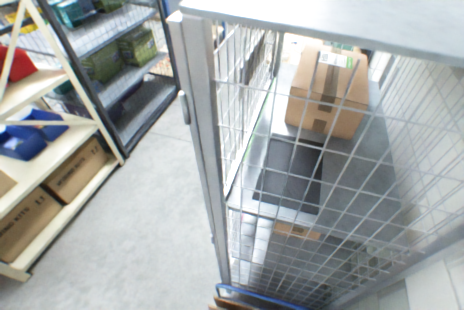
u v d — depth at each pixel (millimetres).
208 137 450
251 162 828
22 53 1300
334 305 1170
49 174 1554
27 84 1306
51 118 1628
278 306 1483
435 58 264
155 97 2570
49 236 1550
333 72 937
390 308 786
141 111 2401
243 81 360
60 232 1662
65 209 1677
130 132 2196
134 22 1894
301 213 714
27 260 1450
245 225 1147
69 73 1418
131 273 1532
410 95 982
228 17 284
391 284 772
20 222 1420
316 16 300
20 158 1429
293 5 321
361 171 845
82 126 1683
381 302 848
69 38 1629
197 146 485
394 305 768
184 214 1832
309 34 277
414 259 640
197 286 1516
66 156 1523
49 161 1464
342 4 345
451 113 700
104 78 1964
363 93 857
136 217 1781
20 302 1389
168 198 1910
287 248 1091
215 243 884
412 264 644
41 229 1559
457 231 517
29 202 1443
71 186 1683
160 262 1590
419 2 393
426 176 752
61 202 1696
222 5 296
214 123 429
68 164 1622
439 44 276
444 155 638
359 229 695
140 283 1499
